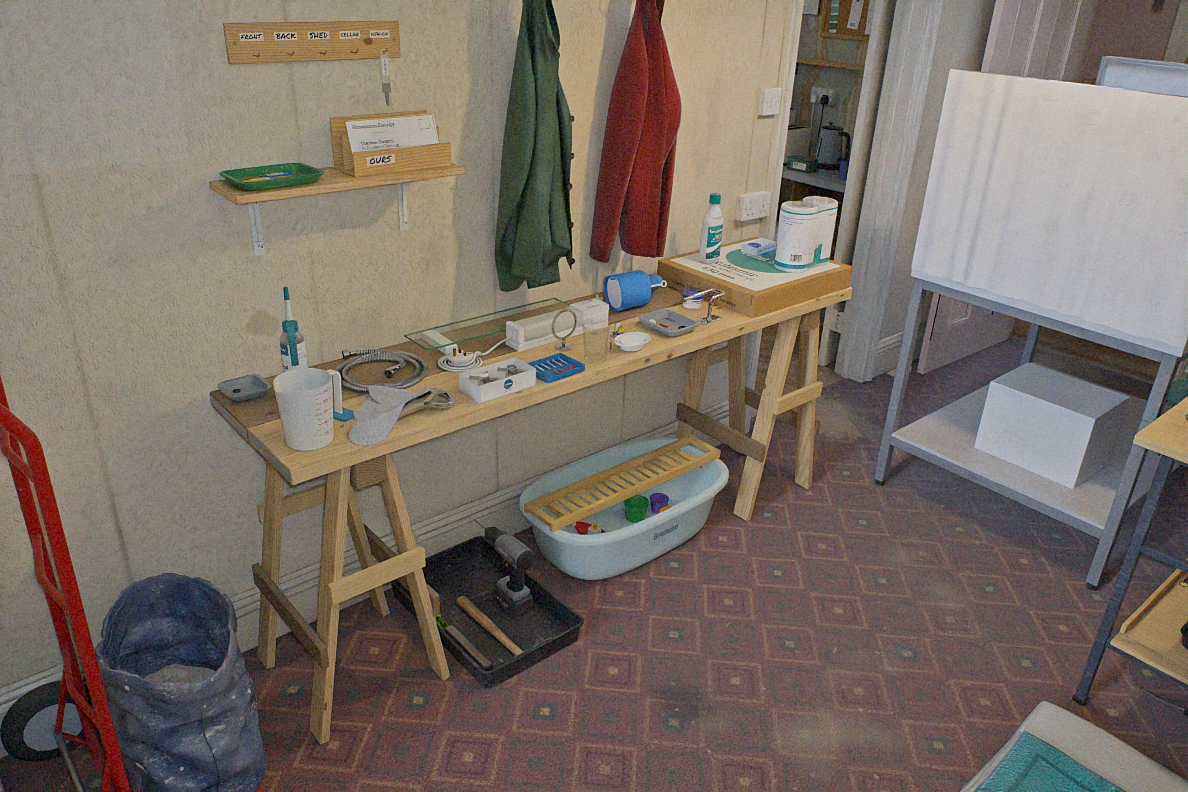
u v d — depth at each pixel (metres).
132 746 1.907
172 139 1.887
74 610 1.610
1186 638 2.228
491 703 2.318
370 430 1.939
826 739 2.251
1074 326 2.665
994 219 2.741
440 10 2.176
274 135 2.023
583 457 3.110
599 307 2.521
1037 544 3.056
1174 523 3.205
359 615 2.605
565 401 2.952
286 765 2.120
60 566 1.566
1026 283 2.728
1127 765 2.173
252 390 2.110
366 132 2.070
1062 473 2.959
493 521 2.900
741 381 3.357
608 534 2.647
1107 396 2.989
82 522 2.052
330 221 2.185
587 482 2.863
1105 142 2.447
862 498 3.280
